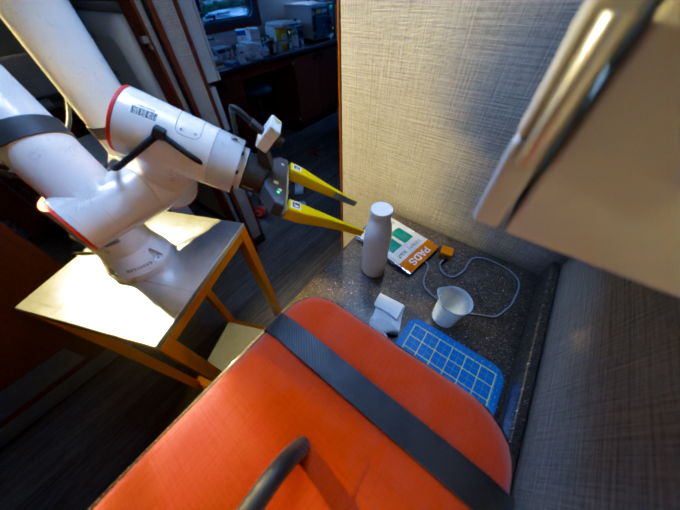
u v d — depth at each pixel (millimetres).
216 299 1211
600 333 299
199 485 178
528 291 526
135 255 554
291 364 233
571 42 74
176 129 284
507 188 110
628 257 98
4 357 1002
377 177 672
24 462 1124
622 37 65
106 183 320
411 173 599
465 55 401
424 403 209
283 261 1862
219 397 219
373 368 229
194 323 1550
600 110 78
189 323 1552
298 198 2381
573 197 97
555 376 336
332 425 200
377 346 244
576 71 72
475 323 483
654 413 194
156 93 1208
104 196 315
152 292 563
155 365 915
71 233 476
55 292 572
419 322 485
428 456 183
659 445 180
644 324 247
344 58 526
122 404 1265
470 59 400
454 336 467
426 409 206
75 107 425
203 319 1567
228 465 185
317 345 240
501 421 366
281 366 232
